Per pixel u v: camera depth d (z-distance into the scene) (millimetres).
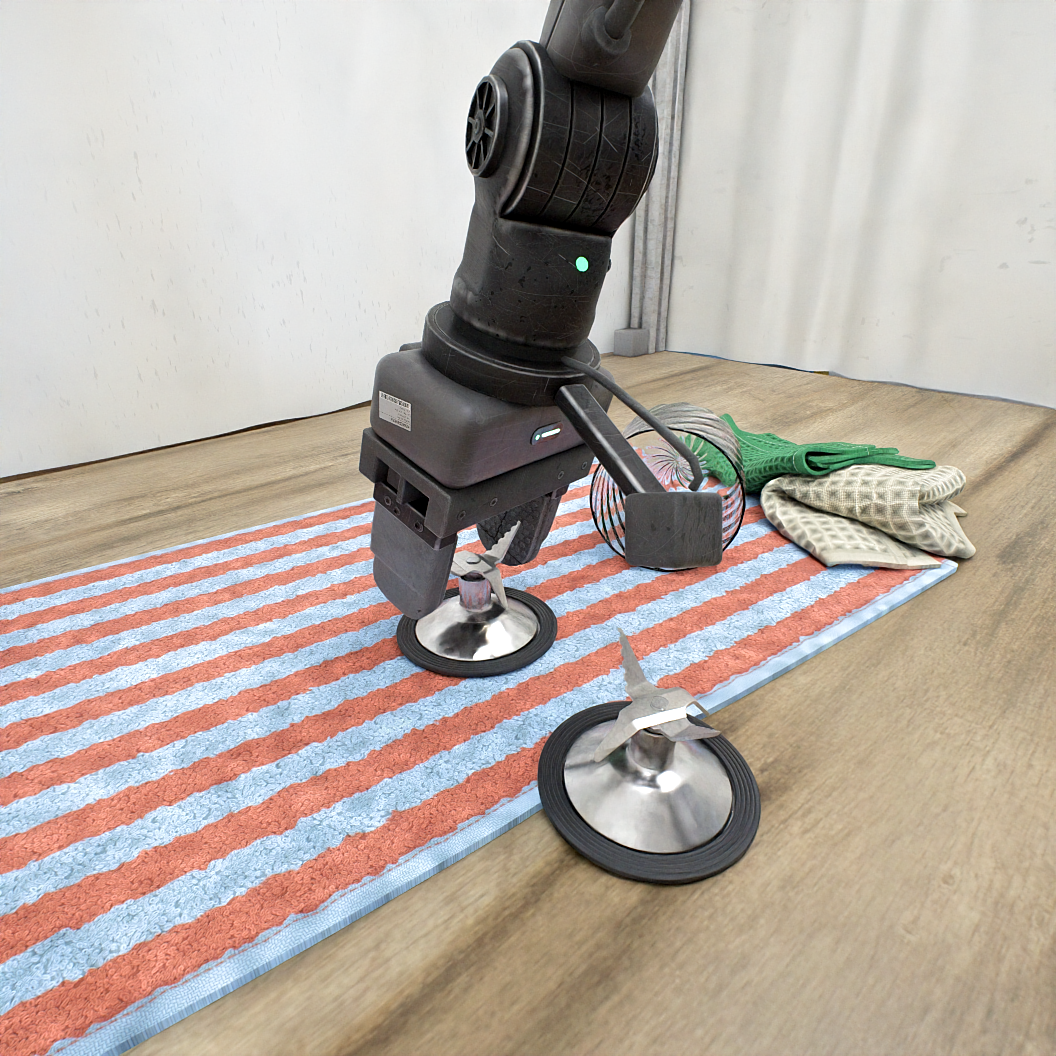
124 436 608
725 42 858
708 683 299
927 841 228
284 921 200
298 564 406
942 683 303
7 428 552
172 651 325
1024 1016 178
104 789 247
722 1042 173
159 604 365
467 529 448
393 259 747
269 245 647
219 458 599
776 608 355
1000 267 724
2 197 505
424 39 688
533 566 400
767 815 238
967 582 386
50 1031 174
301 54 616
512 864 221
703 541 212
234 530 460
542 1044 173
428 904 209
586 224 228
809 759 262
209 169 596
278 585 383
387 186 717
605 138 205
